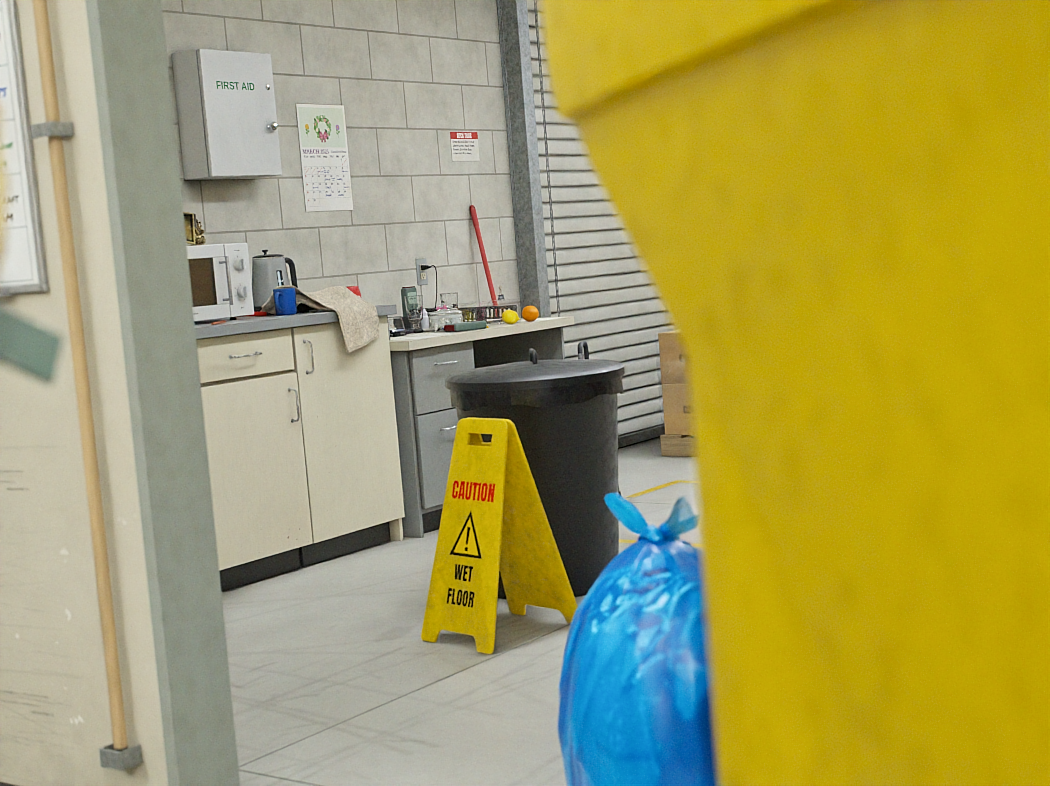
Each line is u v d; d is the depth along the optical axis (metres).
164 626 2.746
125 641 2.829
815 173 0.645
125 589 2.810
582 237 7.716
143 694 2.817
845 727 0.714
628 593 2.601
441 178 6.944
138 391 2.702
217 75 5.678
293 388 5.383
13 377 2.926
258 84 5.842
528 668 3.994
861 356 0.623
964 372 0.550
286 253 6.164
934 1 0.544
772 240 0.693
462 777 3.213
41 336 0.871
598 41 0.846
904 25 0.565
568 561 4.720
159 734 2.805
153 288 2.729
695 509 6.075
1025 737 0.536
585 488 4.713
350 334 5.569
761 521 0.783
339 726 3.629
